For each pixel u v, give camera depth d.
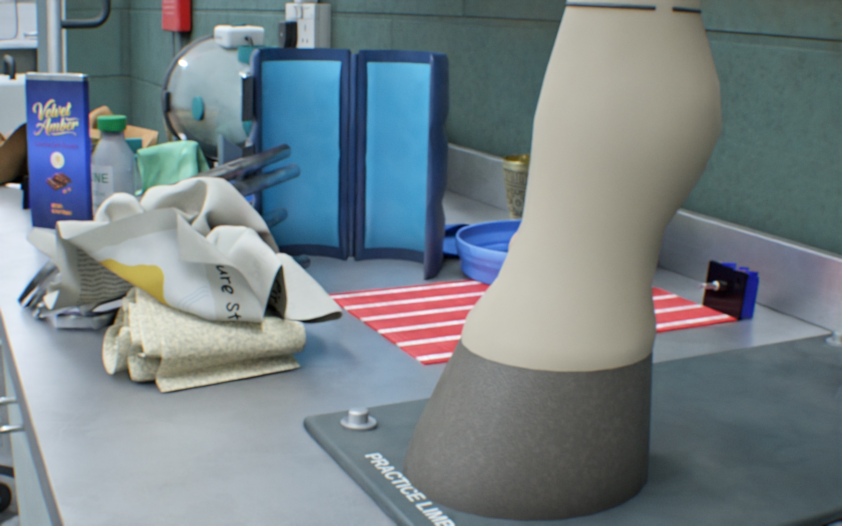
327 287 0.902
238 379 0.676
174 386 0.654
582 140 0.480
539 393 0.483
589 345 0.483
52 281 0.777
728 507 0.496
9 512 2.307
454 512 0.488
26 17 7.408
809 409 0.624
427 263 0.929
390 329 0.785
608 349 0.485
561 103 0.488
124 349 0.656
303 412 0.625
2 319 0.790
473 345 0.507
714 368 0.696
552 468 0.480
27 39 7.417
